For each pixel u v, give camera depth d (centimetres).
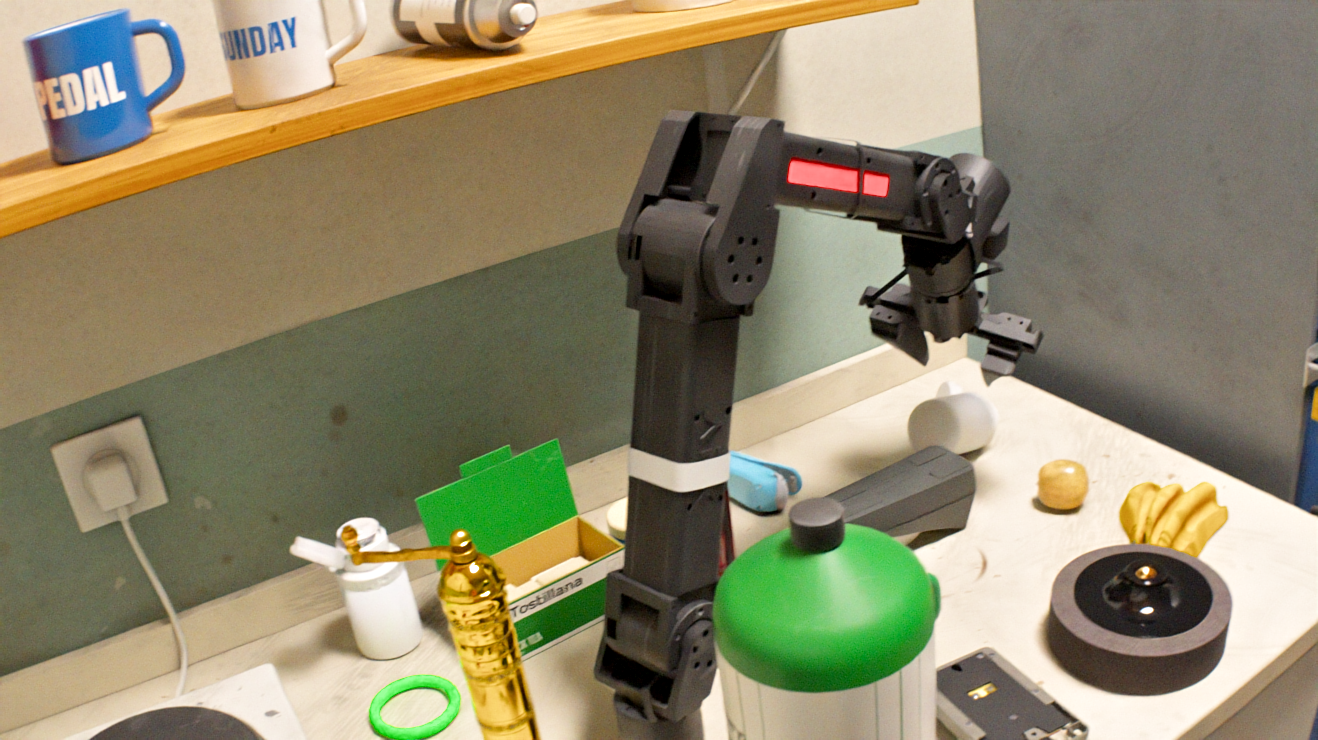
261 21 75.4
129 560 96.3
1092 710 81.5
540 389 112.2
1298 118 92.3
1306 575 90.5
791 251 122.0
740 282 72.8
